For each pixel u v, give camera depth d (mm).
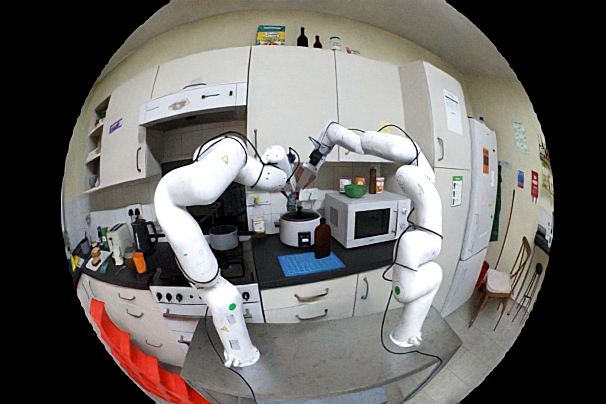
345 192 1364
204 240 446
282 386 455
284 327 748
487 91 1469
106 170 804
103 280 657
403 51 1506
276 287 970
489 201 1352
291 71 1039
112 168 825
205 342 604
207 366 484
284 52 995
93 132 683
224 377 454
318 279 1021
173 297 847
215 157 401
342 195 1429
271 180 655
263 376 492
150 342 844
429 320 685
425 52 1571
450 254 1353
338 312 1138
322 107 1138
